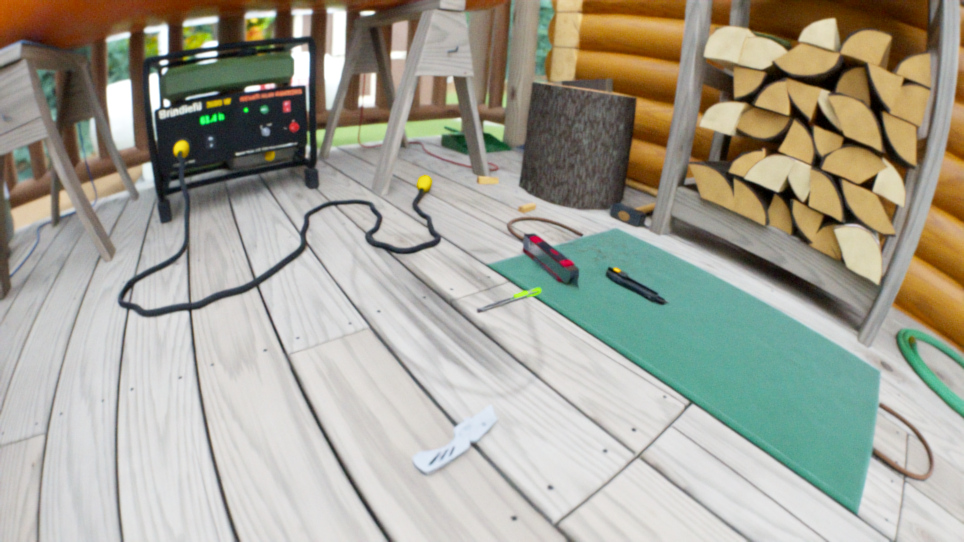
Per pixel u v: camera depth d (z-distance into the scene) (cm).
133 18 62.7
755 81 73.4
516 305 71.3
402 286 74.1
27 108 42.5
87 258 73.7
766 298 80.7
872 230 64.3
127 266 72.1
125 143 267.6
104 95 96.5
